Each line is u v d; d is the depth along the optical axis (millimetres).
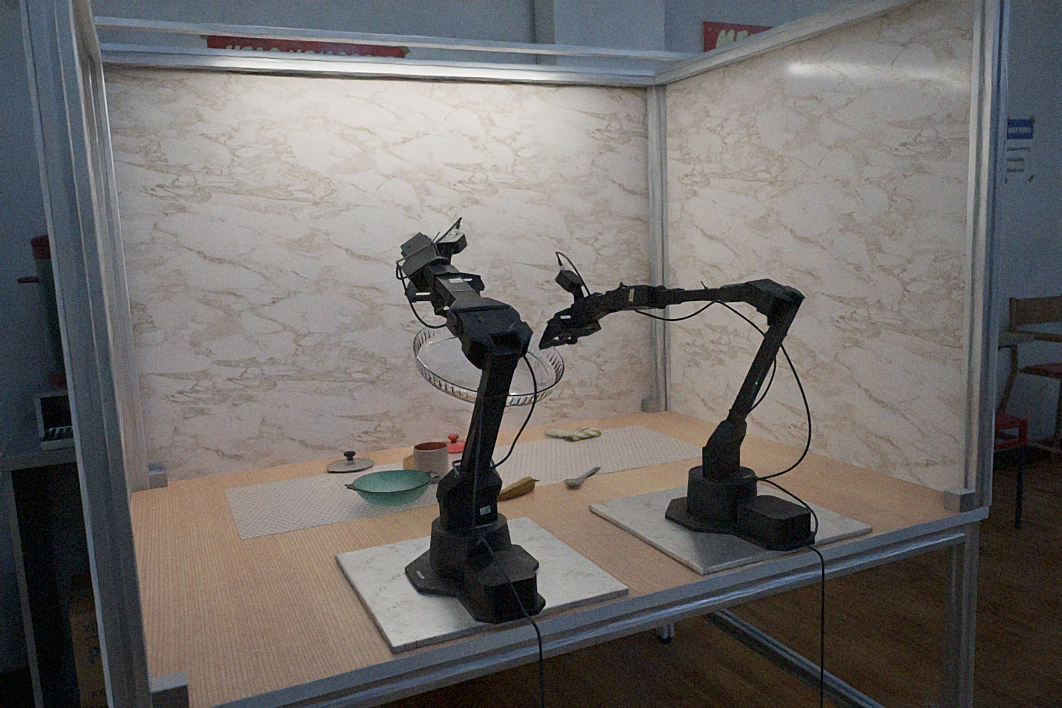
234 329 1988
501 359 1139
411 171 2125
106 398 907
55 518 2421
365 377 2137
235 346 1994
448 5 2762
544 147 2274
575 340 1727
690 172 2302
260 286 2002
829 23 1748
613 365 2449
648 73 2339
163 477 1924
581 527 1543
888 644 2532
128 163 1852
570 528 1540
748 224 2103
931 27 1573
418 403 2206
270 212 1992
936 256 1612
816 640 2575
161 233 1897
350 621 1201
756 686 2333
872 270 1758
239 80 1929
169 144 1883
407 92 2097
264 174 1976
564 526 1552
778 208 1999
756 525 1403
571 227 2337
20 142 2294
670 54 2184
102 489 921
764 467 1874
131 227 1870
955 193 1561
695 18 3178
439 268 1311
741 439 1549
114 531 935
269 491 1853
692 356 2380
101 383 903
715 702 2263
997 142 1460
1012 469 4212
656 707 2252
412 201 2136
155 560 1472
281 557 1460
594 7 2826
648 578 1304
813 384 1950
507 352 1137
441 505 1289
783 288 1428
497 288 2264
